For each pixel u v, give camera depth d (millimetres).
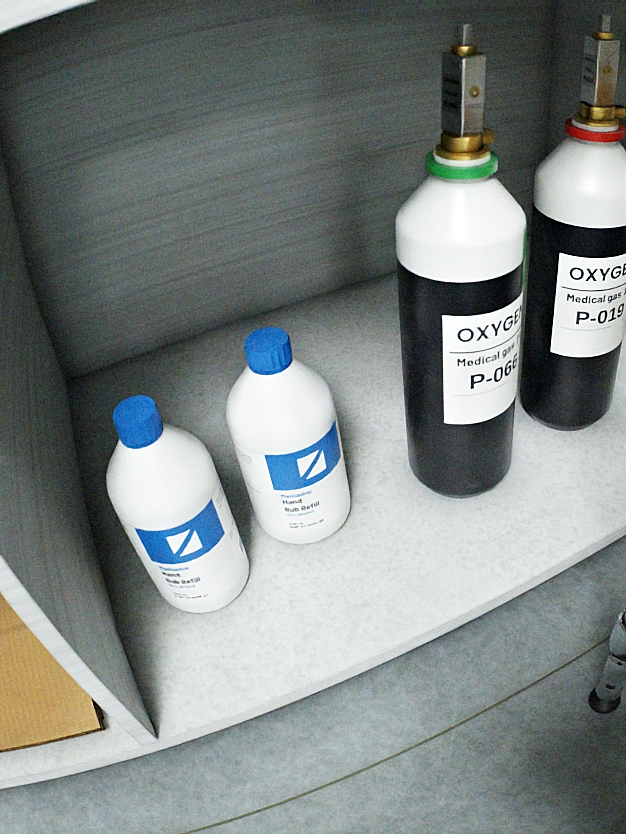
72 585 402
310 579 570
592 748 552
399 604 555
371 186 907
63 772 367
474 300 517
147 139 688
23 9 177
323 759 528
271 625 526
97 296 745
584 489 673
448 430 593
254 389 518
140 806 442
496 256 502
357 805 491
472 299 516
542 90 980
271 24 702
